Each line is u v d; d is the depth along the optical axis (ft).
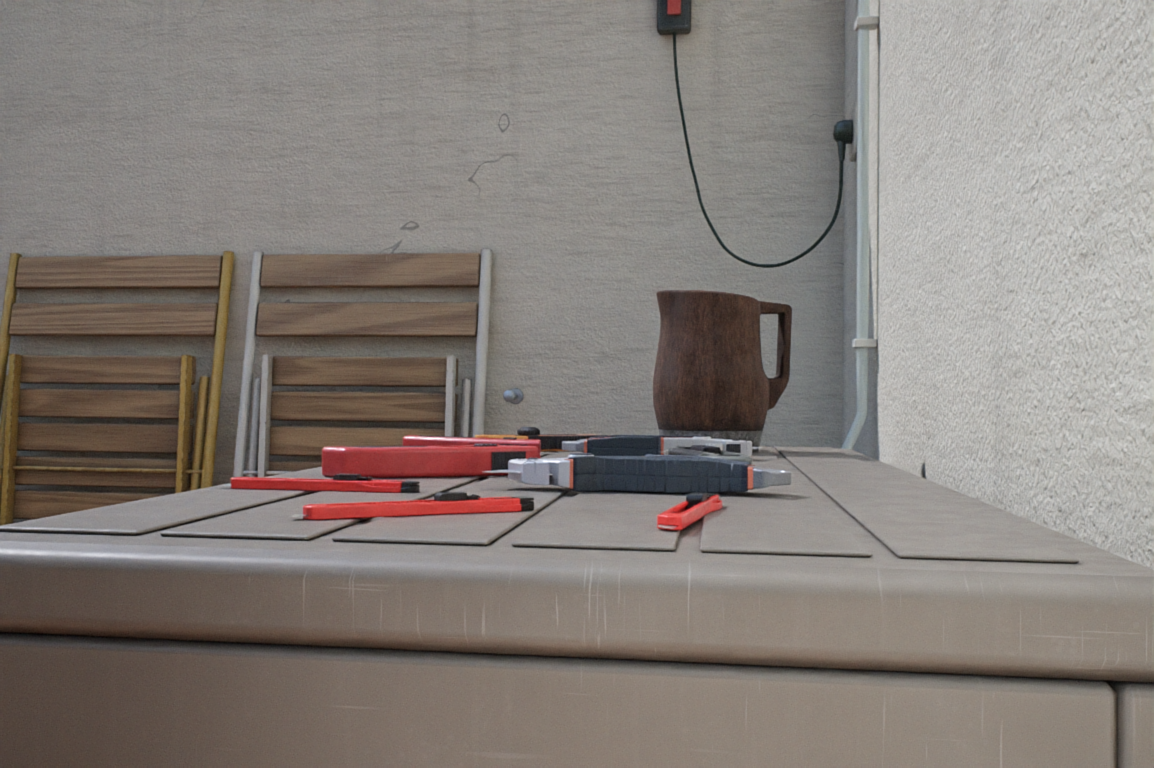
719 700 1.382
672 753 1.389
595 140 6.512
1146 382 1.872
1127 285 1.962
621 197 6.485
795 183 6.344
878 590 1.347
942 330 3.549
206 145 6.858
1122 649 1.297
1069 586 1.326
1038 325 2.498
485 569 1.425
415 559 1.447
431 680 1.435
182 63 6.889
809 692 1.367
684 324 3.917
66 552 1.512
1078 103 2.234
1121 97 1.998
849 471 3.006
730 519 1.819
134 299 6.910
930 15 3.789
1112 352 2.033
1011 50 2.745
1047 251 2.435
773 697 1.373
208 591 1.459
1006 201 2.781
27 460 6.722
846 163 6.188
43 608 1.492
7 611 1.500
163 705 1.487
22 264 6.941
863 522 1.804
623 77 6.495
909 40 4.198
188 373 6.568
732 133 6.399
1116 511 2.007
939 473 3.579
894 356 4.490
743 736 1.377
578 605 1.389
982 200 3.031
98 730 1.499
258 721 1.467
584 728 1.406
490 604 1.405
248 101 6.823
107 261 6.862
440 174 6.643
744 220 6.382
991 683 1.344
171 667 1.486
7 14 7.063
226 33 6.850
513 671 1.420
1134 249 1.930
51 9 7.020
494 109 6.602
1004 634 1.316
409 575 1.429
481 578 1.415
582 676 1.407
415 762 1.436
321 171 6.749
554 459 2.366
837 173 6.312
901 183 4.353
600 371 6.487
